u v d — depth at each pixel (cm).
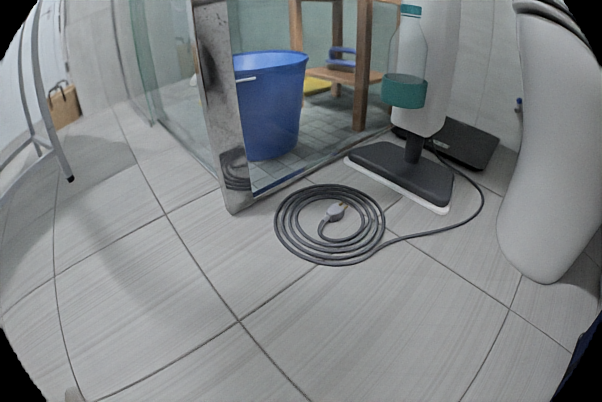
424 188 51.8
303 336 32.9
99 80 115.1
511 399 19.6
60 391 18.8
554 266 29.9
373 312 35.2
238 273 41.4
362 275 40.4
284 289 39.2
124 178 64.9
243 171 48.4
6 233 45.5
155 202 56.2
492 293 34.8
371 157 61.6
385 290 38.0
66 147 88.7
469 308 33.6
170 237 47.7
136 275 40.3
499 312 31.9
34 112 140.6
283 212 51.6
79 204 56.3
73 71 100.2
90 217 52.3
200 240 47.1
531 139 30.1
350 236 46.1
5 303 26.7
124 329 32.0
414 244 44.7
